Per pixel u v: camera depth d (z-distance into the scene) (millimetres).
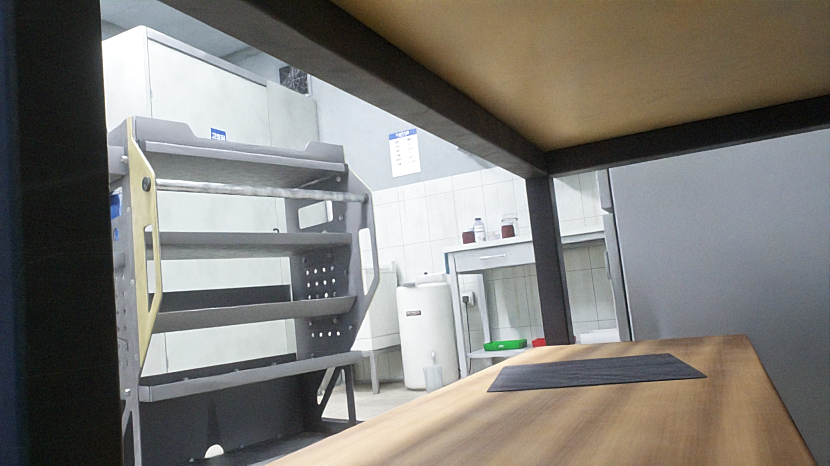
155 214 1348
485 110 639
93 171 211
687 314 893
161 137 1490
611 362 584
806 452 252
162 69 3166
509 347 3350
